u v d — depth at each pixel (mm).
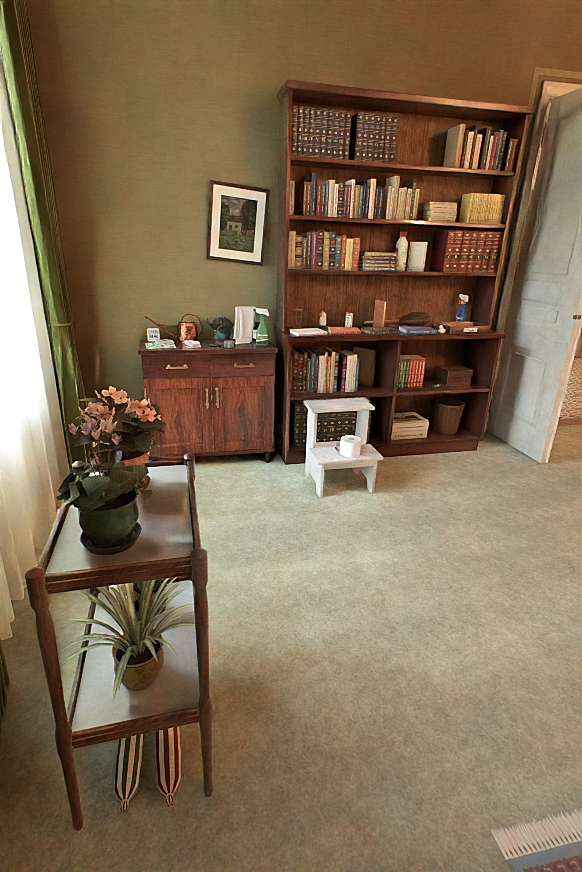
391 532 2545
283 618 1933
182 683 1285
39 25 2484
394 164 2887
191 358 2892
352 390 3254
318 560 2296
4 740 1447
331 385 3199
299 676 1679
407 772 1392
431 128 3074
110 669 1321
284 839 1229
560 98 3145
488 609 2026
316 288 3252
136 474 1061
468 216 3158
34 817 1263
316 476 2903
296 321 3194
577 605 2073
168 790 1284
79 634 1828
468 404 3689
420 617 1966
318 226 3115
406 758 1428
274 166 2958
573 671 1748
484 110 2901
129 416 1272
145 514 1232
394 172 3070
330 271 3018
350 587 2122
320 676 1682
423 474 3218
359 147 2831
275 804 1302
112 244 2895
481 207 3156
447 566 2289
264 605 1999
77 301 2958
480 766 1417
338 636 1855
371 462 2863
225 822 1260
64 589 995
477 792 1351
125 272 2965
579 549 2464
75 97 2615
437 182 3201
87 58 2571
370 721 1532
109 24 2546
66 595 2023
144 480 1390
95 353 3088
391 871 1178
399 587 2134
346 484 3044
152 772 1369
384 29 2851
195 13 2614
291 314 3274
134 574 1021
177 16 2601
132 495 1119
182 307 3116
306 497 2868
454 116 3041
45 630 1009
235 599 2027
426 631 1896
